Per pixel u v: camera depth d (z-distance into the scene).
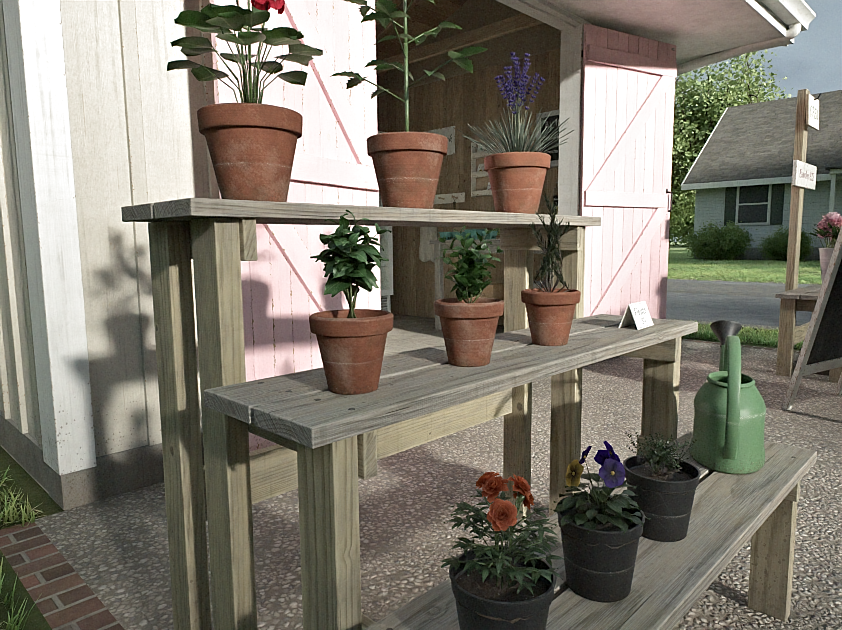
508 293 1.597
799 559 1.429
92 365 1.772
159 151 1.864
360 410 0.655
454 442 2.286
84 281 1.740
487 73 5.315
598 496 0.695
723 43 3.980
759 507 0.946
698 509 0.941
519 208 1.367
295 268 1.999
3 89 1.847
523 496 0.602
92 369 1.773
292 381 0.796
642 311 1.267
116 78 1.760
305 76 0.981
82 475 1.762
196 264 0.825
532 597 0.578
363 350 0.708
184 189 1.929
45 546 1.528
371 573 1.387
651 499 0.831
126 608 1.263
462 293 0.901
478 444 2.261
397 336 4.882
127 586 1.345
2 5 1.699
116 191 1.783
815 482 1.878
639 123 3.765
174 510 0.960
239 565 0.842
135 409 1.871
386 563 1.429
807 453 1.181
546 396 2.949
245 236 0.800
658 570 0.769
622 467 0.698
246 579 0.852
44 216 1.633
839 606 1.246
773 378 3.280
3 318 2.146
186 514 0.938
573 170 3.632
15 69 1.636
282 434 0.634
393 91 6.158
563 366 0.932
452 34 5.551
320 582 0.681
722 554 0.806
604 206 3.704
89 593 1.319
